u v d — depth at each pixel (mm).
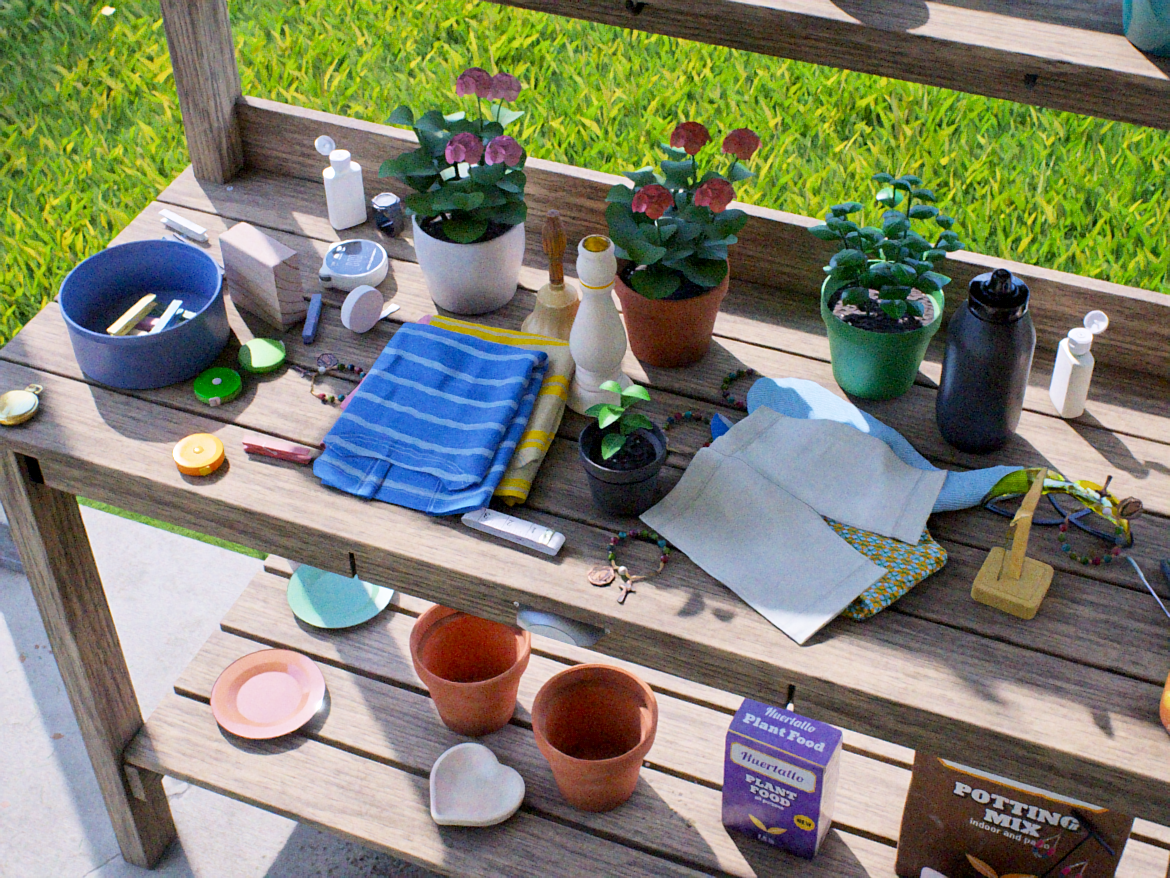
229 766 2212
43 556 1971
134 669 2657
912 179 1728
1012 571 1595
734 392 1825
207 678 2320
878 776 2182
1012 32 1526
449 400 1783
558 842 2118
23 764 2527
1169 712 1463
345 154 2005
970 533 1667
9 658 2677
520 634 2224
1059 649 1557
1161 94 1474
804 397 1809
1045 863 1948
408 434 1757
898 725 1596
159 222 2073
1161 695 1517
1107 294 1797
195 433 1793
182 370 1844
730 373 1836
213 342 1863
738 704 2271
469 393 1790
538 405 1773
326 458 1739
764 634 1577
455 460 1727
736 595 1613
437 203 1832
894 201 1743
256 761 2217
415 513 1701
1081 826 1888
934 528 1673
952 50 1524
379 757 2224
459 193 1786
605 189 1967
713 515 1684
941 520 1681
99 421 1810
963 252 1851
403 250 2023
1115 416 1787
